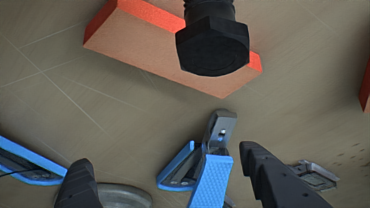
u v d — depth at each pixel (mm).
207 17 79
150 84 268
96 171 377
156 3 209
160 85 269
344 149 358
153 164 369
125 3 198
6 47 233
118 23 201
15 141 324
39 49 235
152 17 204
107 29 204
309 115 308
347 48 245
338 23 227
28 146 332
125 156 354
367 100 268
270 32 231
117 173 382
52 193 417
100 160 358
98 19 208
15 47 233
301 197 115
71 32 225
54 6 209
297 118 311
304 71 262
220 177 293
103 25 202
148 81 265
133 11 198
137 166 371
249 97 284
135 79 262
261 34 232
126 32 206
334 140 343
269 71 261
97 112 293
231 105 292
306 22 225
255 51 244
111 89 271
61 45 233
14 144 311
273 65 256
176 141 334
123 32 206
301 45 241
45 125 306
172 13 216
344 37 236
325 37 236
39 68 250
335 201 469
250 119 309
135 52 219
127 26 203
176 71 235
